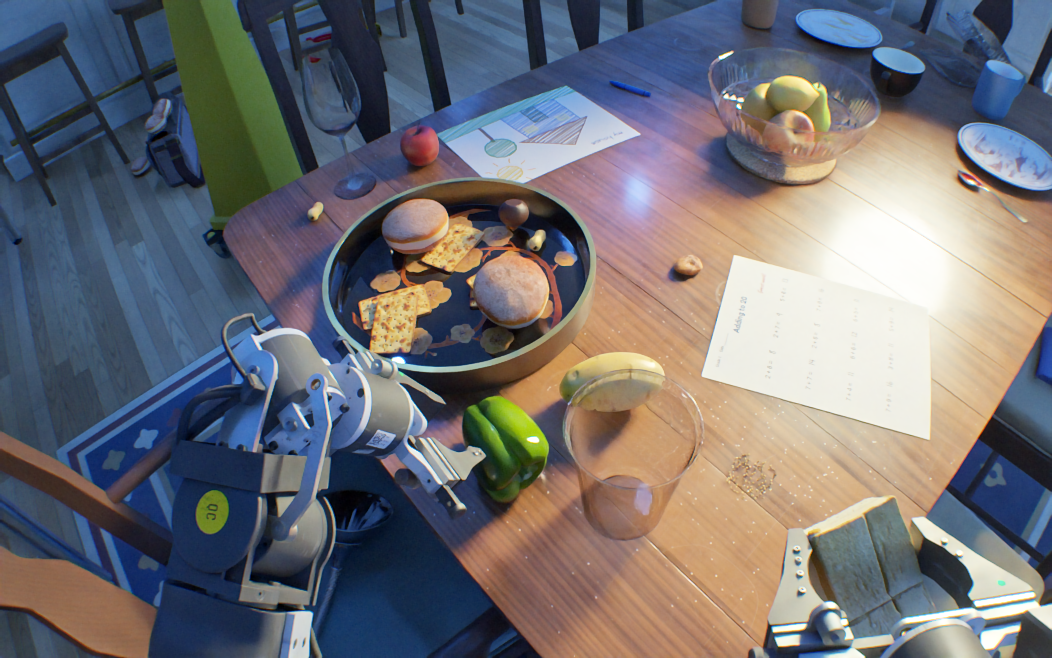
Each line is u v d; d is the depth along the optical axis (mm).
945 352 742
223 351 1776
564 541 611
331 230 925
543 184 975
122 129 2730
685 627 551
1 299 1984
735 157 998
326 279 795
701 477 651
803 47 1296
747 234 890
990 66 1097
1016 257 853
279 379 347
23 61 1983
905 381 712
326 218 944
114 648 562
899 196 947
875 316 781
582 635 551
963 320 775
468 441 626
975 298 800
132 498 1462
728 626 549
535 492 647
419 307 806
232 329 1838
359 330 788
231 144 1761
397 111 2609
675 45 1291
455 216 924
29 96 2370
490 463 598
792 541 352
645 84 1176
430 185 912
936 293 808
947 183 972
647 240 885
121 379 1723
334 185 998
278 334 368
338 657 803
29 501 1451
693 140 1047
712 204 935
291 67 2983
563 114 1104
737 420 693
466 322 791
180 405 1652
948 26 2856
